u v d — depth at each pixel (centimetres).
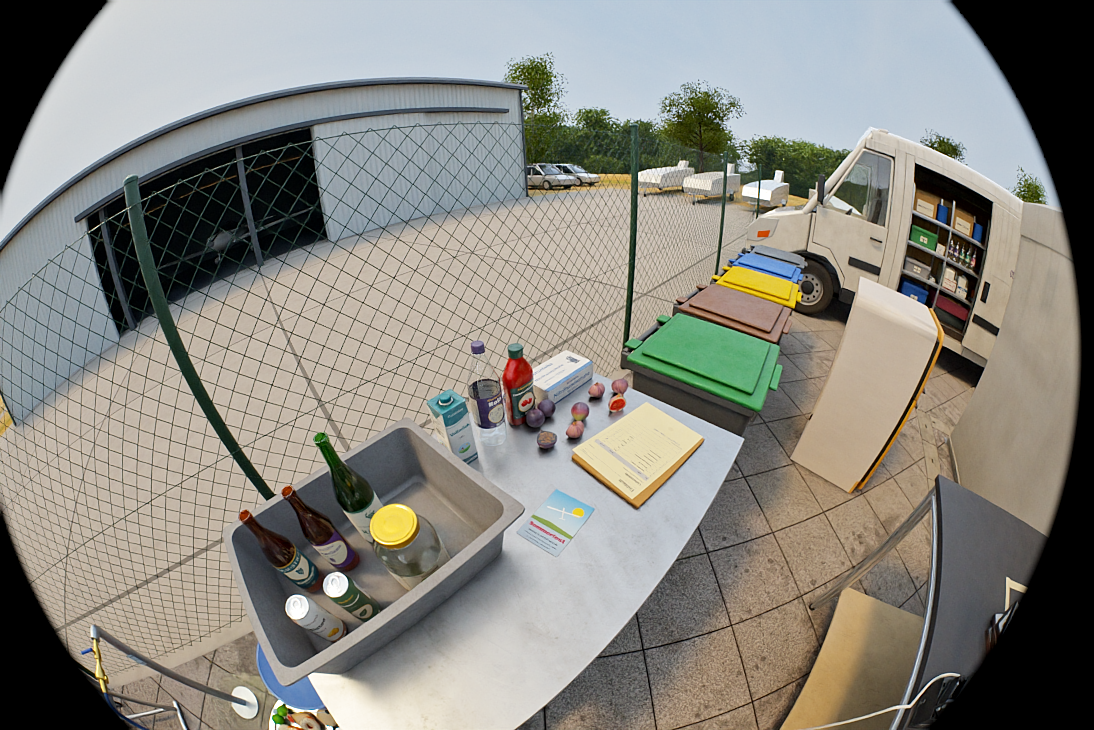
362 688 35.2
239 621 86.4
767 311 142.6
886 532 102.0
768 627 89.1
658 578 55.0
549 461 85.2
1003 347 65.8
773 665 72.7
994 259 97.1
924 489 109.2
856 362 120.3
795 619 87.1
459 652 44.4
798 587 100.3
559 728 70.2
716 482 73.2
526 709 34.7
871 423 117.6
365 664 39.8
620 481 76.3
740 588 110.0
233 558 40.9
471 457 85.3
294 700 48.4
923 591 58.2
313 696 52.2
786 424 193.4
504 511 55.6
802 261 231.8
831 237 272.4
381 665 40.3
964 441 100.4
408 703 34.2
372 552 61.9
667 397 116.3
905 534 52.4
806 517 131.1
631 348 125.4
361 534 59.6
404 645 44.6
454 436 78.4
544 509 72.5
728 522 141.9
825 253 285.6
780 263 215.8
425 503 74.3
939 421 148.8
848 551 104.3
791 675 64.8
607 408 101.3
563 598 53.9
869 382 115.7
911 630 38.7
